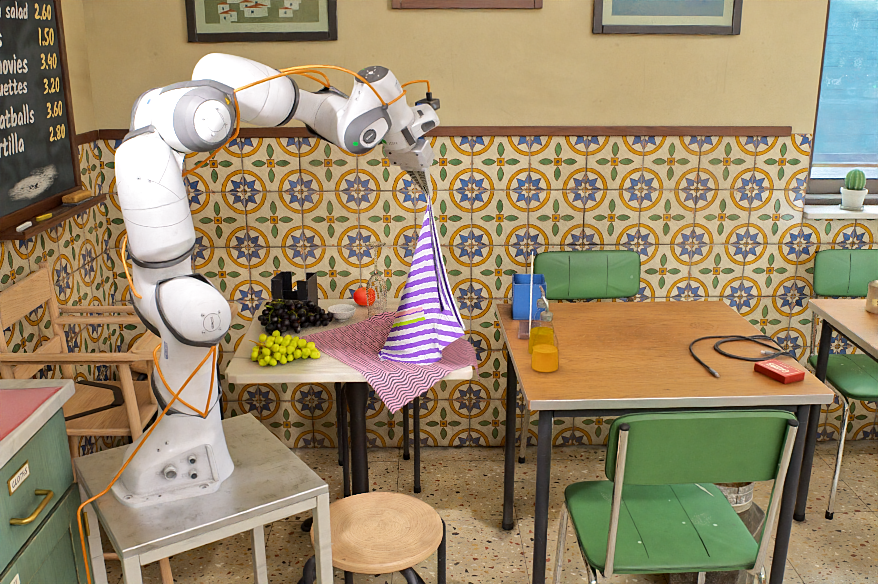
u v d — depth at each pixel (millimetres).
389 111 1652
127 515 1391
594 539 1785
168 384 1430
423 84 2751
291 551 2491
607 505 1906
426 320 1966
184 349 1380
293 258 2919
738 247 2931
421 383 1942
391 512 1887
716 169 2848
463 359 2019
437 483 2882
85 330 2682
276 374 1938
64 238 2527
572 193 2866
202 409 1459
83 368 2662
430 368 1961
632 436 1555
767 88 2769
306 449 3127
